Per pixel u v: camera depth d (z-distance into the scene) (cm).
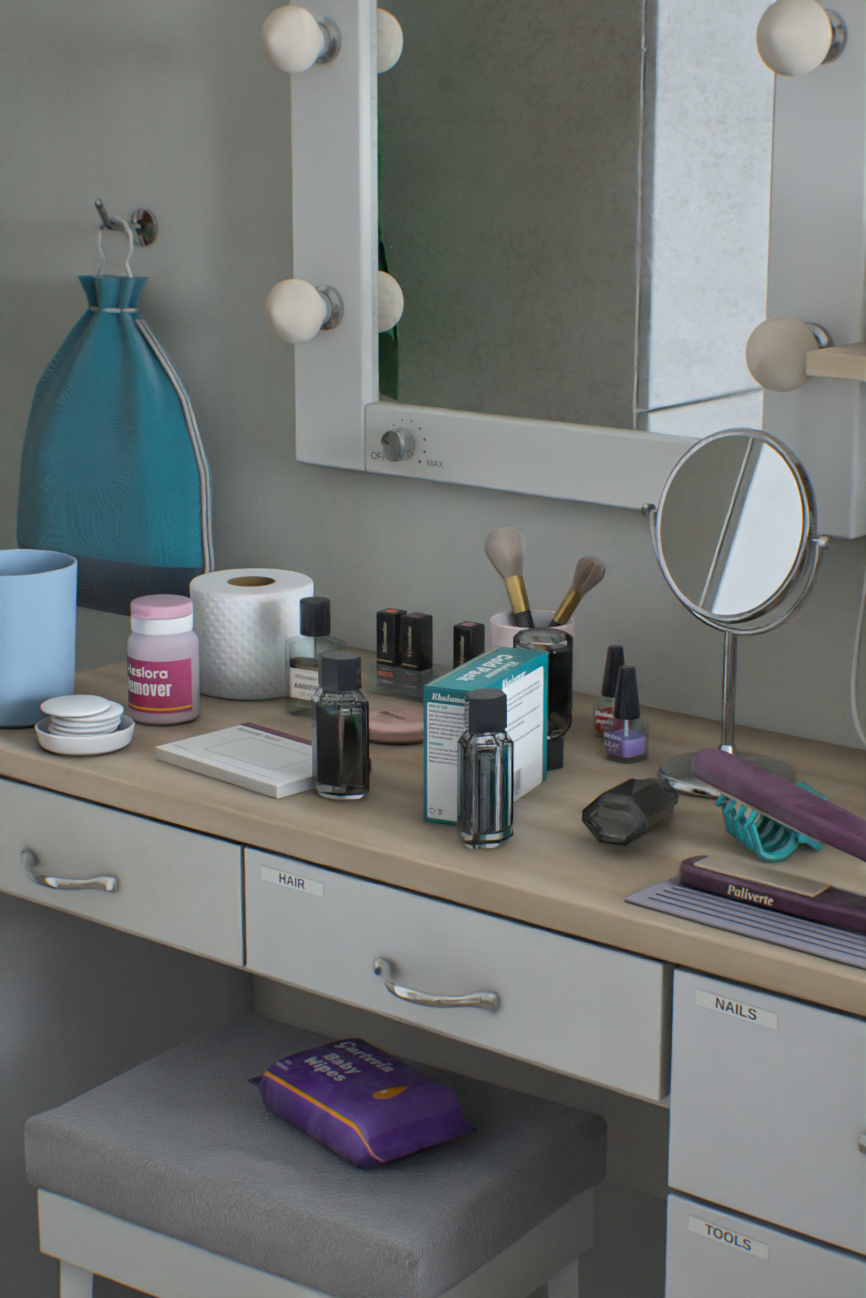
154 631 200.2
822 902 154.2
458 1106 189.2
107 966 226.5
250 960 181.8
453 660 207.0
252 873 179.8
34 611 198.3
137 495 231.4
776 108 185.7
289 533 233.1
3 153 248.9
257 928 180.7
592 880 164.0
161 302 238.2
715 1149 156.6
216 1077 203.0
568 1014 162.5
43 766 192.7
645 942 156.6
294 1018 240.9
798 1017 150.3
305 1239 178.4
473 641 205.6
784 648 199.1
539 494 207.9
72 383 235.5
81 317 246.1
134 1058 231.5
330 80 214.0
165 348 239.1
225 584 211.9
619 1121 216.1
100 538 235.0
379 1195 181.8
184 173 232.8
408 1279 173.8
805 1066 150.7
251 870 179.9
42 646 199.6
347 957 175.1
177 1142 190.7
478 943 166.5
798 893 155.6
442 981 169.4
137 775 188.1
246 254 229.6
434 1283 176.7
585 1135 193.8
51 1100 223.3
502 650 184.6
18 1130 220.4
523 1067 222.3
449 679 175.9
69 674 203.2
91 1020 225.9
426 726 174.8
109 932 226.0
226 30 225.7
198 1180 184.7
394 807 180.1
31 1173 195.8
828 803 155.5
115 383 233.2
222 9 225.5
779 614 198.8
